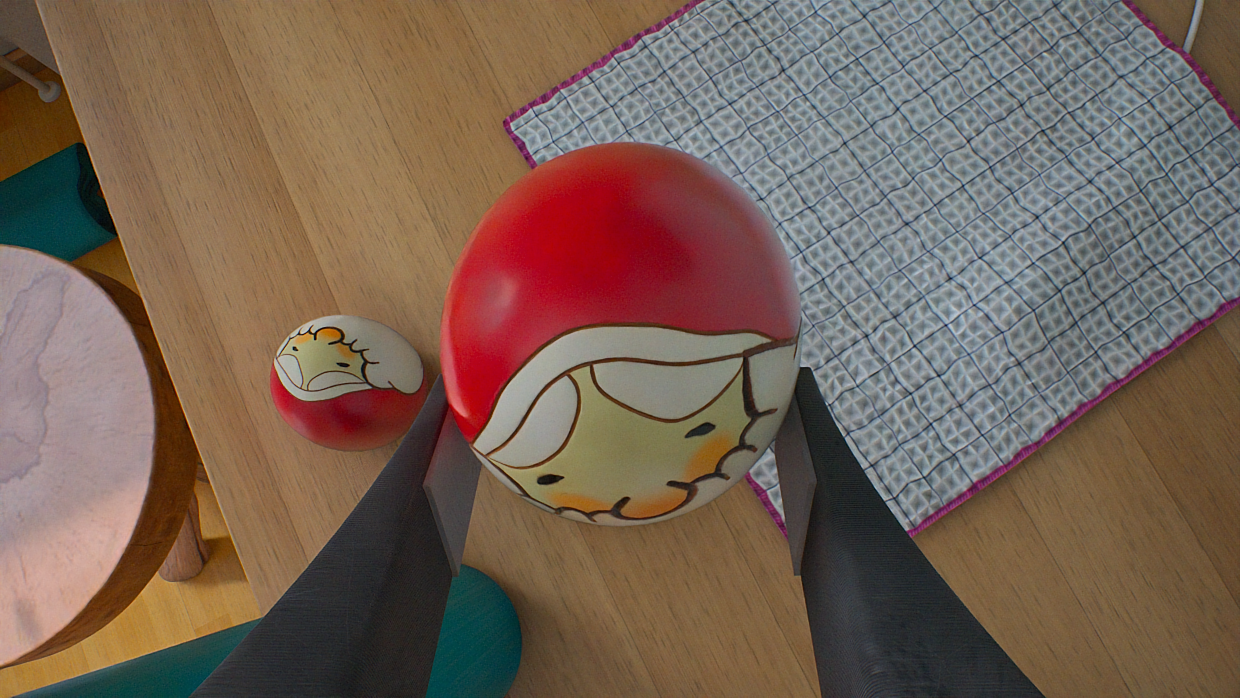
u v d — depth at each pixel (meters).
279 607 0.091
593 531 0.345
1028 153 0.359
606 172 0.104
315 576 0.094
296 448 0.361
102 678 0.133
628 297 0.091
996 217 0.354
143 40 0.406
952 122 0.364
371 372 0.297
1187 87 0.357
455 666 0.241
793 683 0.328
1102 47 0.366
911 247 0.354
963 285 0.347
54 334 0.767
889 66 0.371
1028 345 0.338
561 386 0.091
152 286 0.380
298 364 0.291
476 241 0.107
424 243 0.374
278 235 0.380
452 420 0.121
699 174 0.110
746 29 0.378
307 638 0.087
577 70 0.385
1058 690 0.320
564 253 0.093
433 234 0.375
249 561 0.353
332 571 0.095
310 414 0.292
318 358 0.290
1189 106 0.356
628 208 0.096
